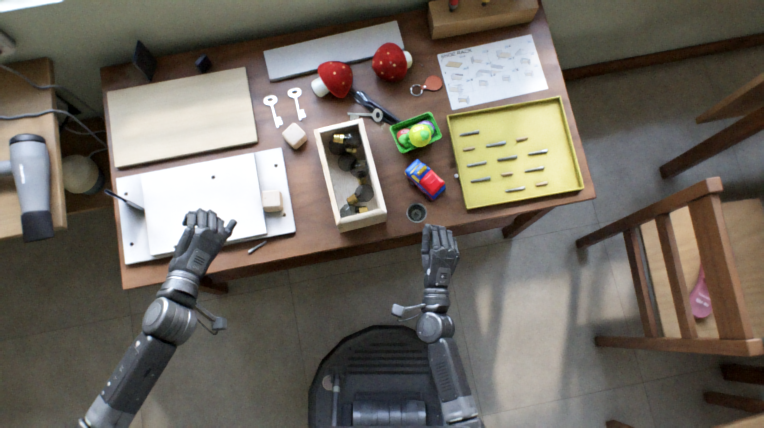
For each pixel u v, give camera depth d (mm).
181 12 1369
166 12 1357
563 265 2130
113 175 1435
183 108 1454
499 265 2130
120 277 2124
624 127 2238
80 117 1790
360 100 1460
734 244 1690
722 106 1713
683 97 2263
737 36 2198
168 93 1462
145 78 1488
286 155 1445
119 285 2118
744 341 1221
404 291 2111
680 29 2031
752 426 1587
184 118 1448
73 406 2032
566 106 1470
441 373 1216
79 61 1486
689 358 2061
